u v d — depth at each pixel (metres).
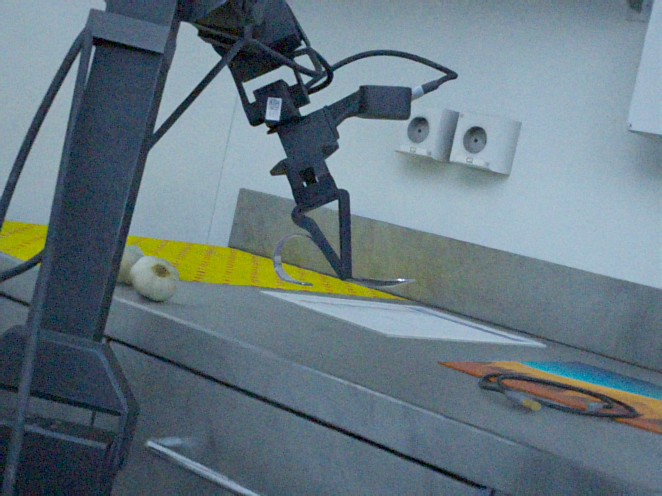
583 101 1.595
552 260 1.604
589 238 1.572
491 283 1.623
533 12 1.656
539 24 1.648
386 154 1.800
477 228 1.685
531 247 1.626
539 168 1.629
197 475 0.994
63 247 0.678
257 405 1.013
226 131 2.012
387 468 0.921
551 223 1.610
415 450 0.895
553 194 1.612
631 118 1.450
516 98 1.662
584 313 1.530
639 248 1.525
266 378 0.998
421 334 1.311
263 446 1.005
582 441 0.894
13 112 1.695
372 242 1.761
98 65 0.690
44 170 1.754
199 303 1.202
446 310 1.664
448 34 1.746
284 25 0.964
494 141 1.619
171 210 1.955
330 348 1.088
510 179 1.657
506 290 1.607
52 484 0.659
